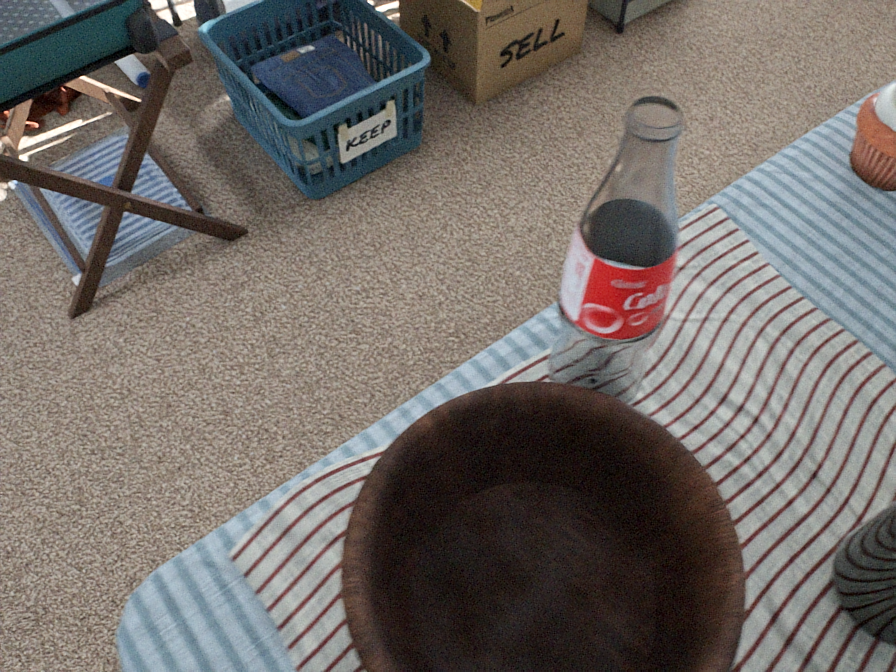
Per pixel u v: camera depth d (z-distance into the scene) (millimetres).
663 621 401
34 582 1293
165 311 1599
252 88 1604
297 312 1596
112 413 1470
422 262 1665
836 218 572
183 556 438
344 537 365
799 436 474
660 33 2098
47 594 1282
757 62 2031
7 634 1245
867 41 2085
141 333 1570
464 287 1628
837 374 497
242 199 1769
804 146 615
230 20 1754
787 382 494
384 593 391
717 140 1868
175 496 1378
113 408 1476
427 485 423
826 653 404
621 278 375
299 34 1896
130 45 1269
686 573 393
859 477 458
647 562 424
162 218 1530
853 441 471
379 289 1627
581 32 1998
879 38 2093
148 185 1759
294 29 1878
